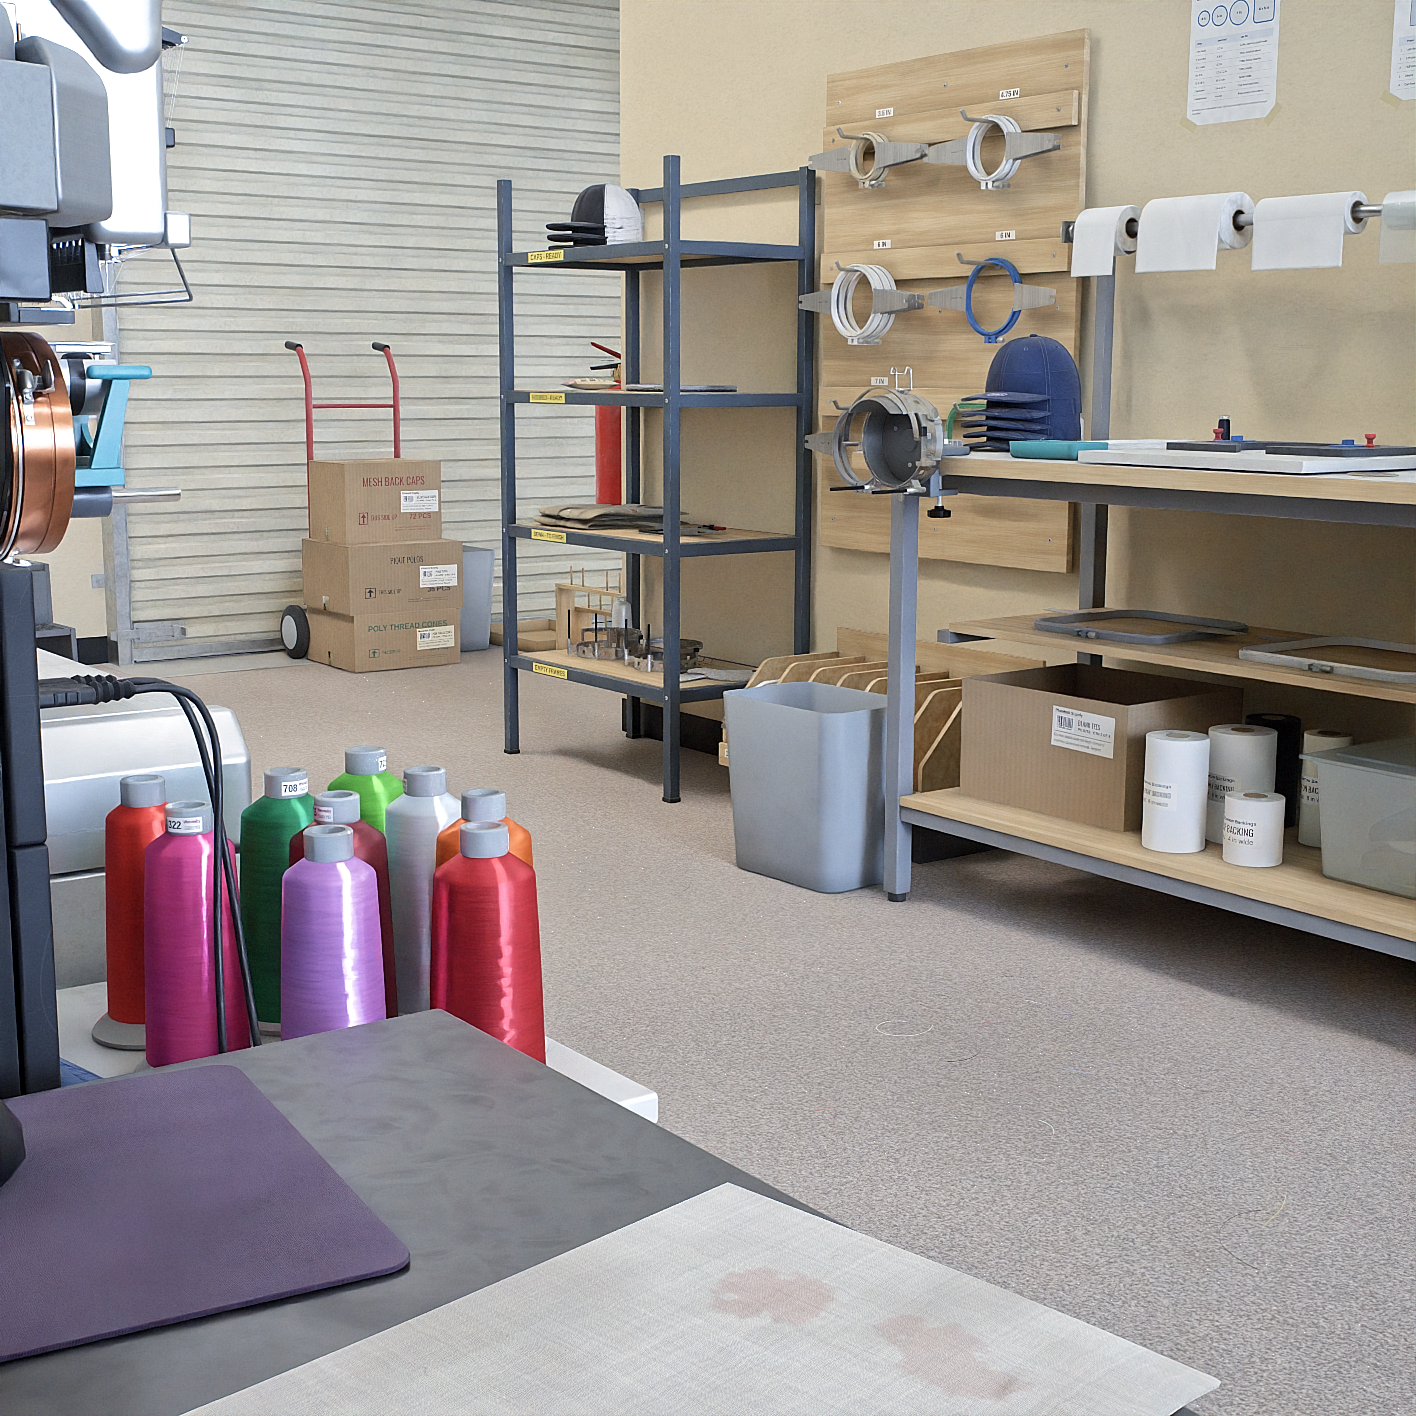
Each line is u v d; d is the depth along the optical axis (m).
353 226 7.420
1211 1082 2.973
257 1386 0.578
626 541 4.916
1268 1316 2.237
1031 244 4.263
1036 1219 2.490
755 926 3.797
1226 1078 2.990
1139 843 3.543
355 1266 0.652
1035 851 3.640
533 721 5.997
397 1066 0.848
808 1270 0.654
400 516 7.026
